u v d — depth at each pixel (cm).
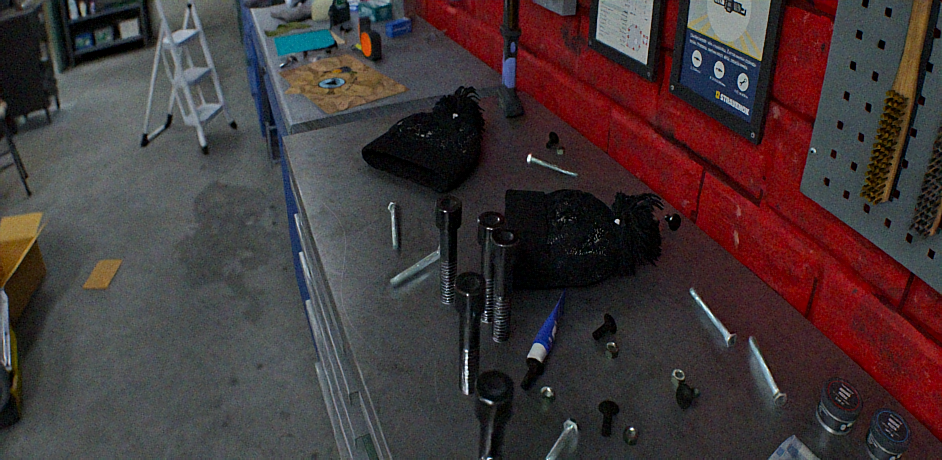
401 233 100.2
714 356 76.2
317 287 111.7
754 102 86.2
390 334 79.8
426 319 82.5
